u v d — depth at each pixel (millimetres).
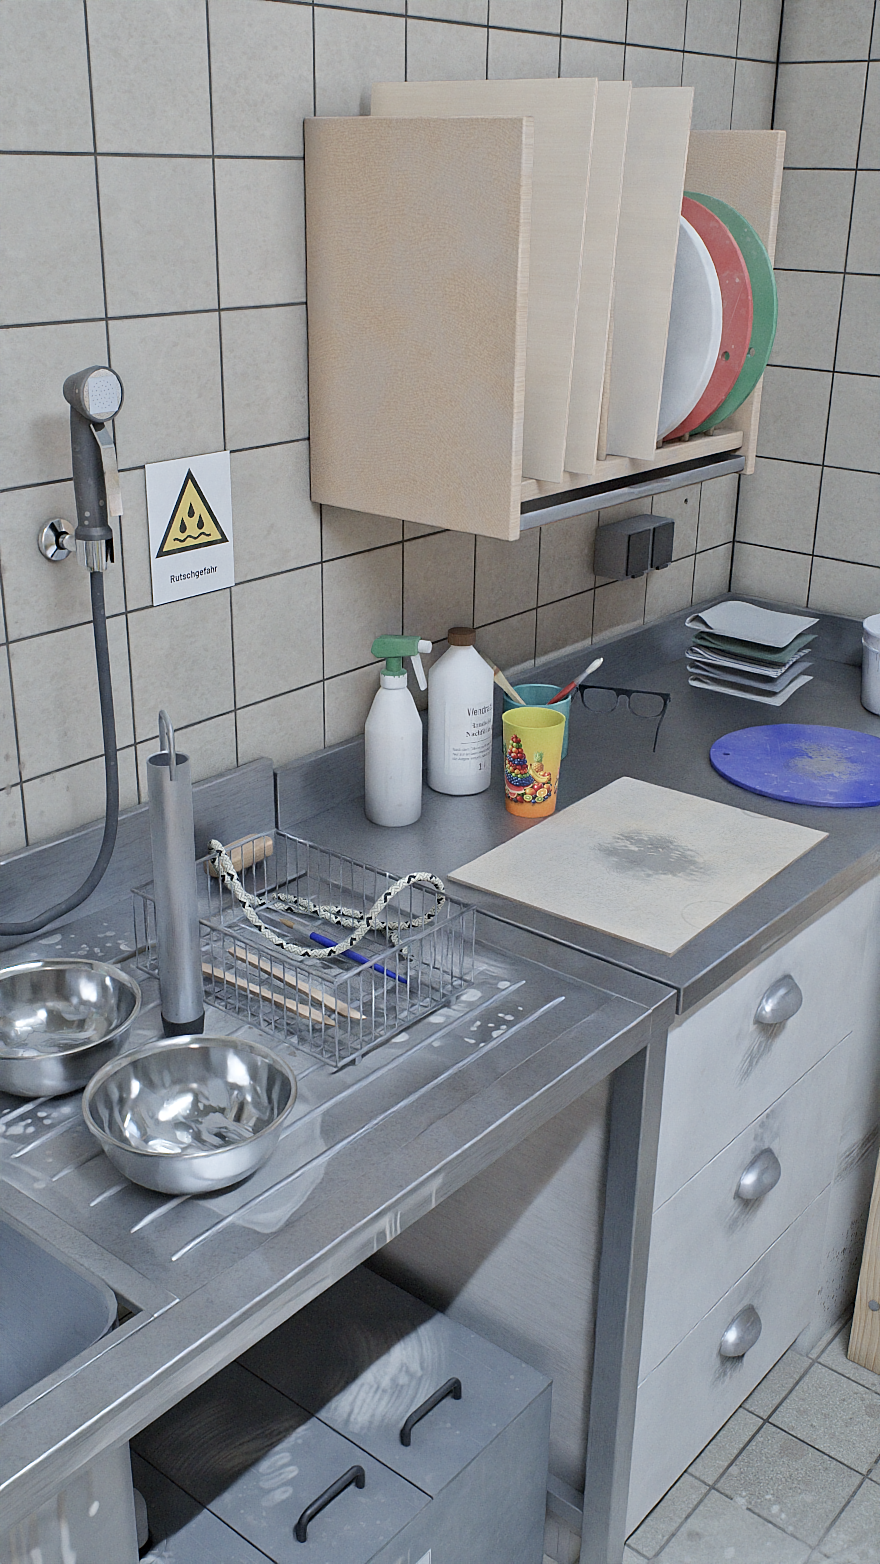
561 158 1532
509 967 1583
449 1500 1643
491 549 2094
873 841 1877
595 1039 1440
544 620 2242
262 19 1552
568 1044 1431
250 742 1817
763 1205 1949
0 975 1421
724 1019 1694
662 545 2335
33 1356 1222
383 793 1875
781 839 1866
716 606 2460
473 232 1528
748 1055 1777
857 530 2486
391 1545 1567
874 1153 2292
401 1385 1758
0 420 1434
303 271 1686
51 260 1432
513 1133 1337
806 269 2413
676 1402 1888
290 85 1604
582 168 1519
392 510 1707
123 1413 1017
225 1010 1460
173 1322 1080
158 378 1567
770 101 2360
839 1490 2059
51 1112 1328
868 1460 2108
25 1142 1287
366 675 1954
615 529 2275
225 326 1619
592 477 1724
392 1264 1983
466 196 1520
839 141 2321
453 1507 1655
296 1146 1289
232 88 1545
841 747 2159
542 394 1609
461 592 2066
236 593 1735
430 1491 1618
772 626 2395
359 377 1681
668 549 2352
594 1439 1747
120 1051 1359
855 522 2484
